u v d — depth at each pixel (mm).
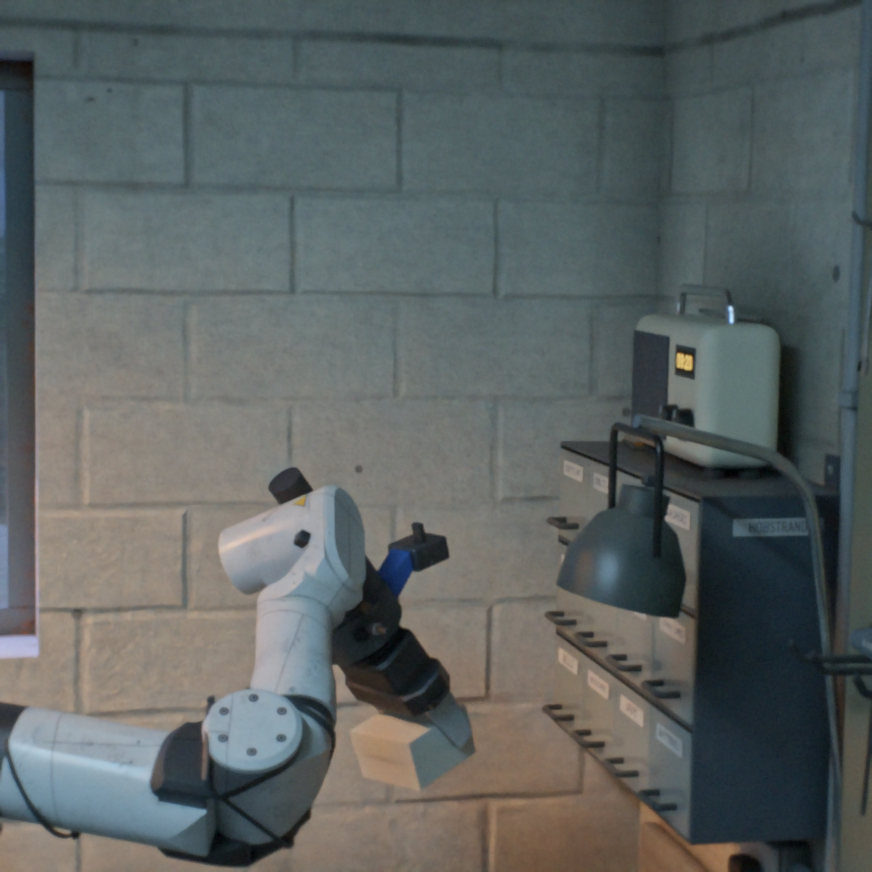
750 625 1777
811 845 1891
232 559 1685
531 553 2331
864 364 1626
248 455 2238
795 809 1808
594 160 2293
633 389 2079
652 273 2326
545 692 2355
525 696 2349
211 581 2245
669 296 2283
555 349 2309
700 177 2179
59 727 1485
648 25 2290
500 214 2274
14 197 2268
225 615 2253
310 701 1533
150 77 2164
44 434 2182
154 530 2223
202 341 2211
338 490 1682
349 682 1801
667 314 2064
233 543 1688
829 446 1842
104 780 1459
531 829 2371
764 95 1995
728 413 1856
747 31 2039
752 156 2027
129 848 2258
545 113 2273
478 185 2264
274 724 1472
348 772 2309
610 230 2308
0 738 1474
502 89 2258
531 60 2262
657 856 2267
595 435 2332
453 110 2248
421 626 2309
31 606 2327
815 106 1870
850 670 1610
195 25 2169
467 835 2352
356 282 2244
